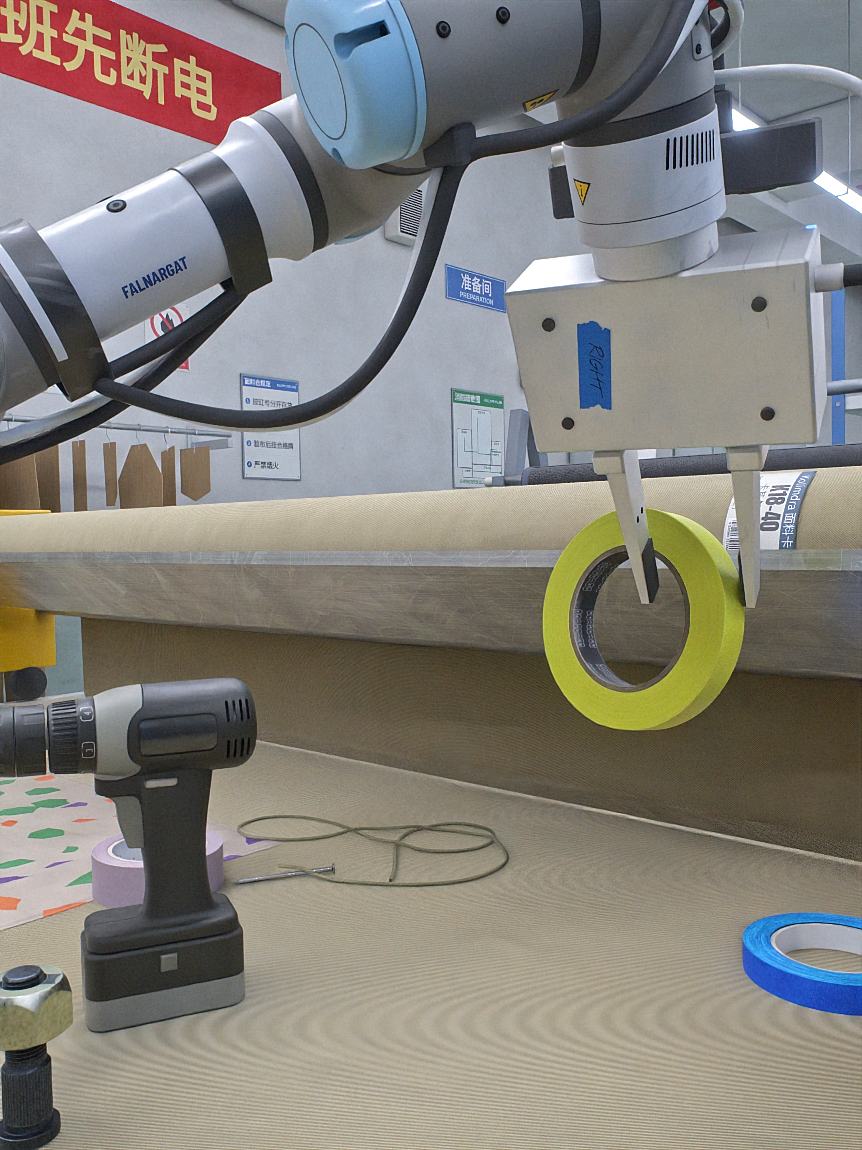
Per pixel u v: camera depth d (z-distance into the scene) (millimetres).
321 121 353
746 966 666
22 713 595
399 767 1254
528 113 4994
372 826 1021
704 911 777
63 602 1355
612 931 742
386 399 4762
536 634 822
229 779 1231
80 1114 518
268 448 4227
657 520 542
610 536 565
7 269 375
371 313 4680
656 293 423
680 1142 485
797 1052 566
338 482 4538
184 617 1190
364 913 786
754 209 6560
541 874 868
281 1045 584
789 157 440
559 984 656
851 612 601
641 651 773
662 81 371
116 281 396
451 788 1168
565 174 484
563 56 350
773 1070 547
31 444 421
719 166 402
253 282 434
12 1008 477
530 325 454
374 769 1270
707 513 698
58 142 3521
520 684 1092
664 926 749
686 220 399
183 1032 602
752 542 489
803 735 882
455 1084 539
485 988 653
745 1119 502
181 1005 619
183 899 629
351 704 1278
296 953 713
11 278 374
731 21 381
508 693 1104
